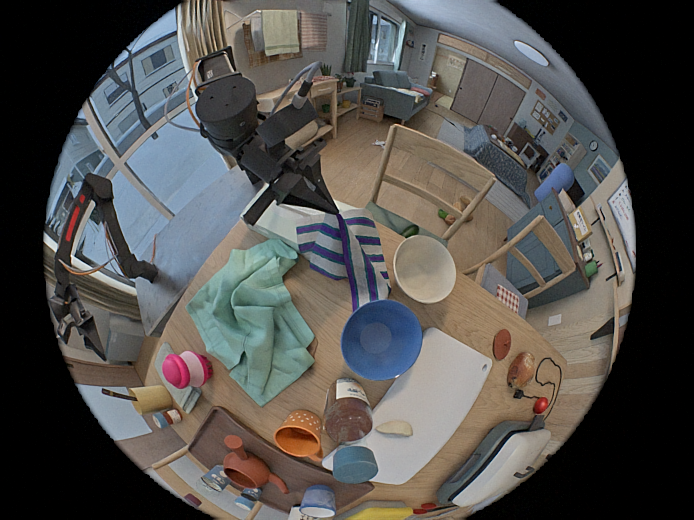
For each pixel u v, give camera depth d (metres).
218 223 0.430
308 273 0.312
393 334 0.253
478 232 1.209
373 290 0.292
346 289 0.300
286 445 0.133
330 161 1.514
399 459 0.136
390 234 0.348
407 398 0.202
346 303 0.290
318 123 1.513
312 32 0.501
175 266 0.368
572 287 0.319
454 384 0.204
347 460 0.053
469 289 0.296
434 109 2.698
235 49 0.433
